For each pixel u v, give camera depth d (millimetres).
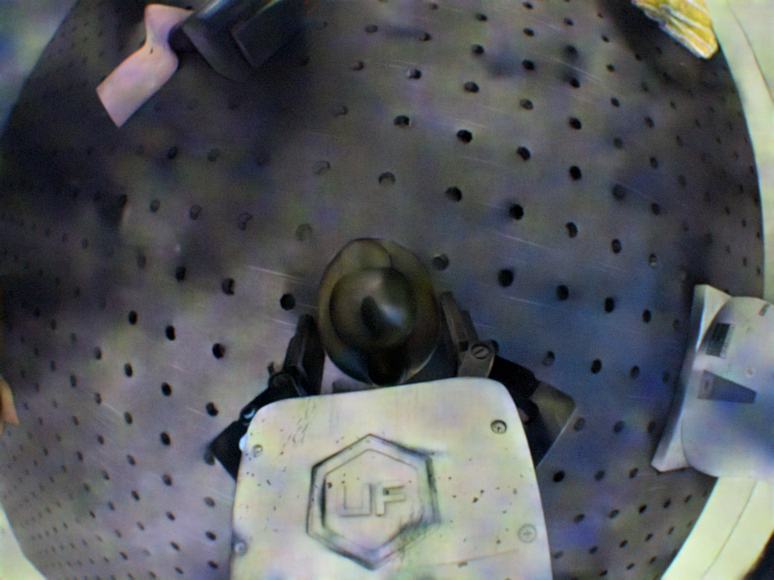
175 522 203
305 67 217
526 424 211
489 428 85
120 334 210
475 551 56
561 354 207
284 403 105
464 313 157
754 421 111
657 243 209
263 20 166
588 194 211
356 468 81
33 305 212
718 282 207
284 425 97
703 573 313
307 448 88
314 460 84
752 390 125
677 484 199
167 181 214
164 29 173
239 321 210
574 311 208
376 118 214
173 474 205
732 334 157
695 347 192
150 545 201
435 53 216
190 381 208
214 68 202
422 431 88
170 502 204
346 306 128
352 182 212
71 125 220
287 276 210
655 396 204
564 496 202
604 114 214
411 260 177
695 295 203
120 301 211
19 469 203
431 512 66
